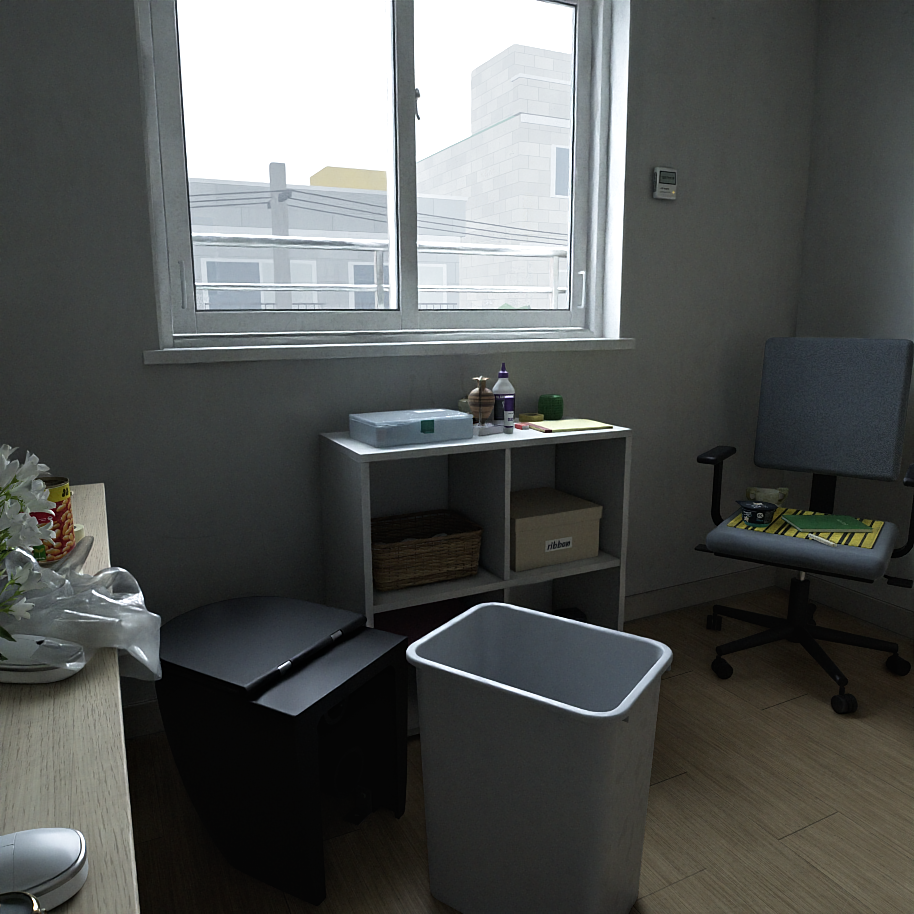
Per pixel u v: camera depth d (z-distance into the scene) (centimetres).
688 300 243.7
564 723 107.7
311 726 125.4
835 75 245.1
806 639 213.4
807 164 257.4
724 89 235.0
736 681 212.8
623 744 110.9
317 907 131.6
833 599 264.5
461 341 213.6
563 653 137.0
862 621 253.4
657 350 241.5
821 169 253.6
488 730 116.6
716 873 138.9
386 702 155.8
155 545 180.9
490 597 195.3
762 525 212.5
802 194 258.9
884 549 194.2
